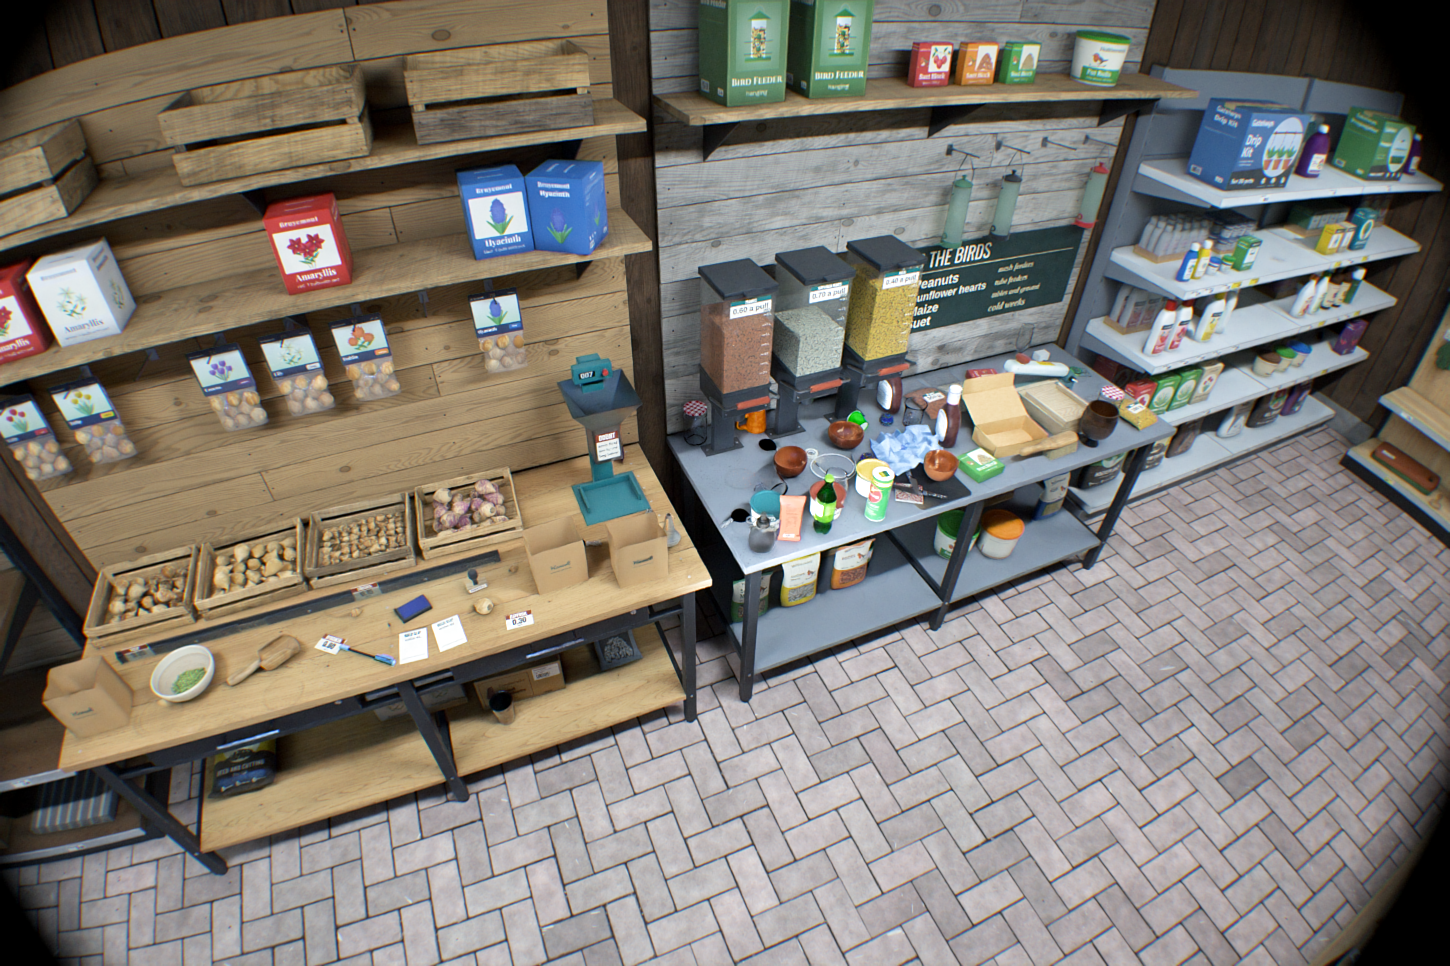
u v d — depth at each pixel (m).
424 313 1.989
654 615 2.190
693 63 1.850
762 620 2.768
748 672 2.581
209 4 1.368
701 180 2.065
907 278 2.187
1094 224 2.832
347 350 1.863
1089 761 2.497
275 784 2.221
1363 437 3.913
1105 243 2.875
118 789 1.742
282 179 1.406
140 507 1.978
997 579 2.927
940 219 2.489
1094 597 3.100
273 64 1.480
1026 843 2.277
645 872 2.230
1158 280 2.702
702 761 2.530
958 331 2.872
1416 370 3.480
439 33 1.581
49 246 1.486
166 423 1.872
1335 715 2.576
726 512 2.315
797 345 2.208
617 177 1.965
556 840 2.306
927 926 2.088
